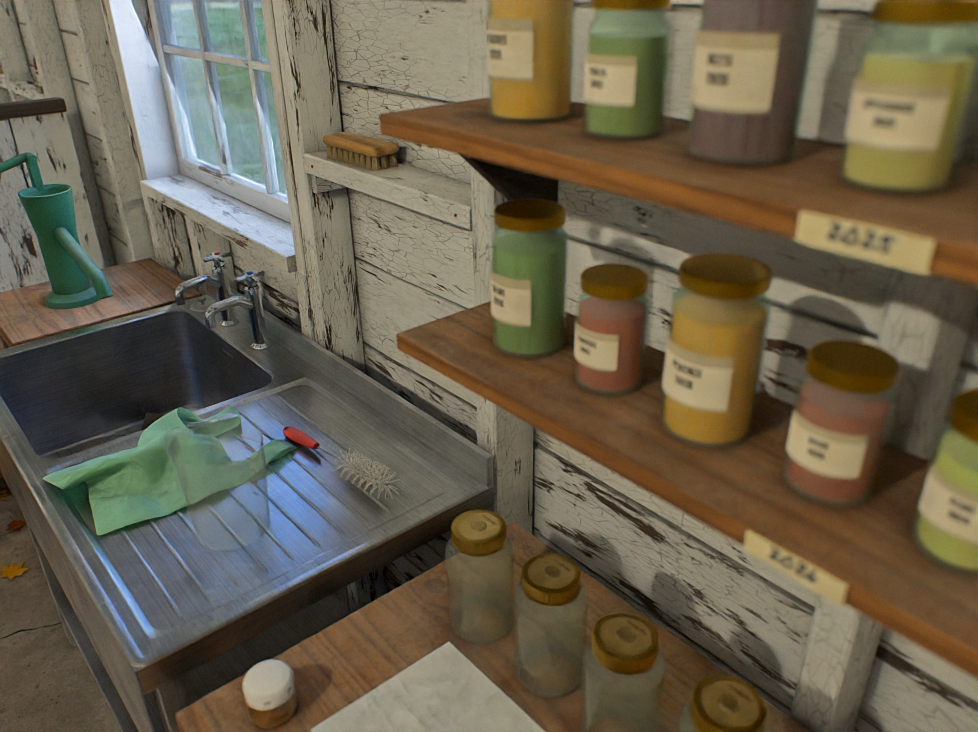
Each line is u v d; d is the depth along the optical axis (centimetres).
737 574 115.1
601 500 133.7
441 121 87.0
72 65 290.4
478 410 136.3
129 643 107.7
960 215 53.4
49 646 225.6
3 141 268.7
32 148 275.1
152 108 228.3
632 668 87.4
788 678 113.7
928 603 60.1
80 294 214.5
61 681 214.5
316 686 105.9
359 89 151.7
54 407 199.1
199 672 191.3
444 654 110.2
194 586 118.5
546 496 145.6
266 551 125.2
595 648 89.5
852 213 54.3
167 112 231.4
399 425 156.2
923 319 73.7
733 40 62.5
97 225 319.6
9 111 266.0
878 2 55.3
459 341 102.3
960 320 76.8
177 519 132.7
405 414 152.9
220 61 195.2
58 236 203.2
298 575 119.3
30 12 281.1
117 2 213.5
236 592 117.2
